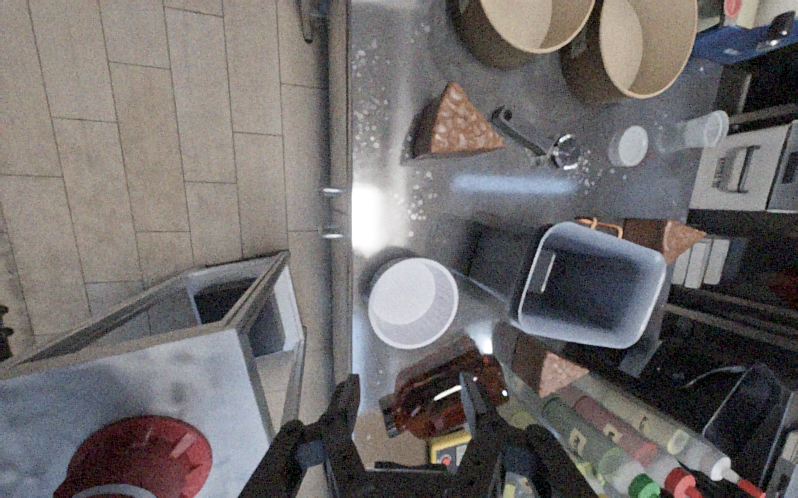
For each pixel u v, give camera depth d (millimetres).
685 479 387
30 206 931
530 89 381
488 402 142
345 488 92
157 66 946
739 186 1040
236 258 1133
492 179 393
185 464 431
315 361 1314
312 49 1057
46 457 398
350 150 338
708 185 1156
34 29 851
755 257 1549
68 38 875
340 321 592
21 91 871
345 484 93
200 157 1031
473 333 438
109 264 1022
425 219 378
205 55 975
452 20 336
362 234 359
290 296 1085
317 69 1075
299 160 1122
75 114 915
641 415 492
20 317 984
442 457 441
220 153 1045
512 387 484
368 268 370
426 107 348
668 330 1662
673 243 422
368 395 410
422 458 462
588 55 345
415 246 382
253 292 632
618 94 358
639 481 372
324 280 1248
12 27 838
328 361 1332
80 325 550
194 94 989
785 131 961
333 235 462
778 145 976
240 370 447
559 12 346
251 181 1092
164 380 420
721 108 1382
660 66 384
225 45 985
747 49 419
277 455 112
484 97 366
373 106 331
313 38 1051
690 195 507
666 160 474
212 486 474
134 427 412
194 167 1032
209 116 1013
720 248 1386
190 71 973
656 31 385
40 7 846
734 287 1630
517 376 482
